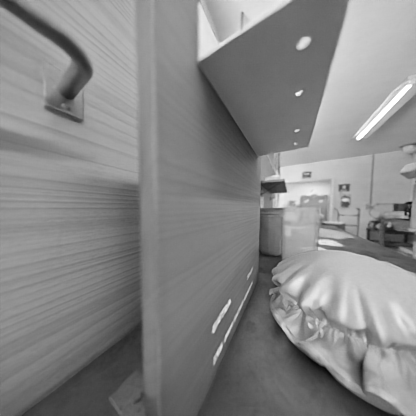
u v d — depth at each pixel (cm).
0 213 12.7
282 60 11.6
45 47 14.7
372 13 84.9
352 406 14.1
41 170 14.7
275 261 52.7
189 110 11.0
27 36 13.7
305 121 19.7
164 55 8.8
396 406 13.2
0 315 12.9
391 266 20.7
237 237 22.0
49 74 14.7
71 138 16.7
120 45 21.0
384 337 14.5
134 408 13.7
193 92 11.4
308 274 22.6
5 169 12.9
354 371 16.1
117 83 20.8
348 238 93.6
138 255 24.5
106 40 19.4
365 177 313.4
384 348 16.0
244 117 18.9
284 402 14.4
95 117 18.6
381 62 113.4
